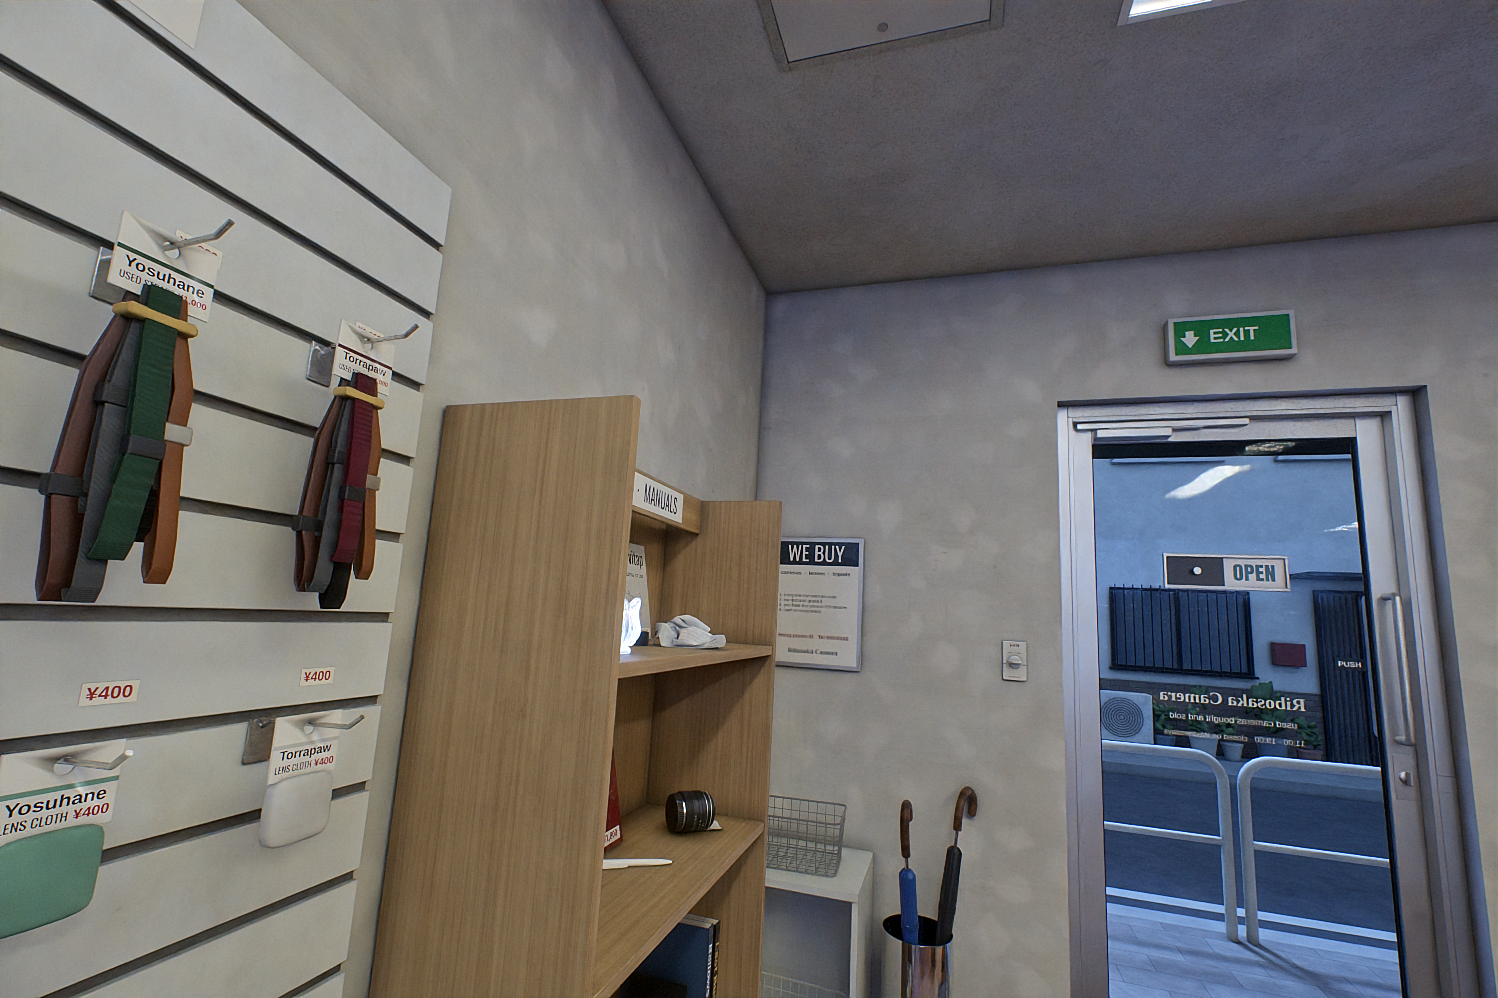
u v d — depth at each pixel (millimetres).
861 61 1462
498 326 1049
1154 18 1319
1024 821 1990
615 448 838
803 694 2254
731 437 2151
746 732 1489
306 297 711
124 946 557
